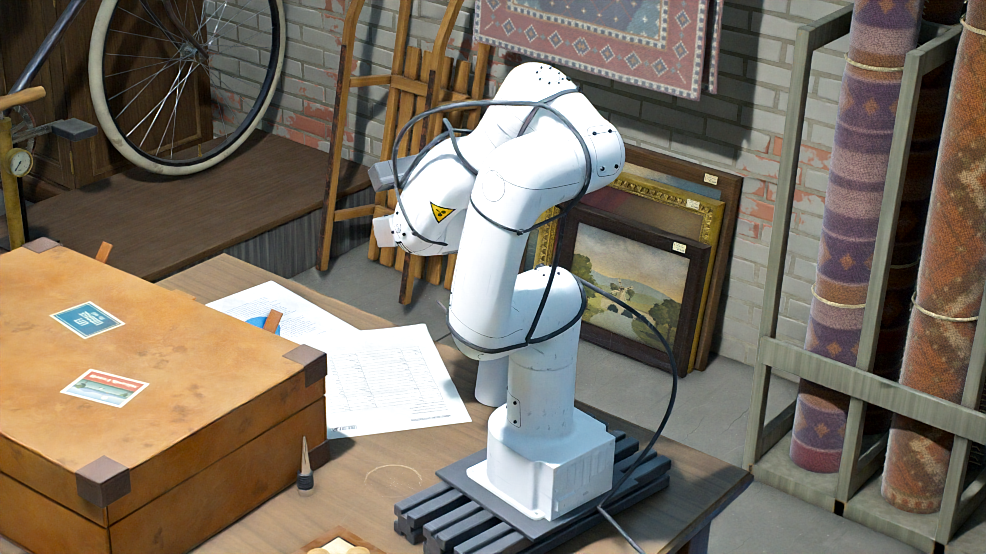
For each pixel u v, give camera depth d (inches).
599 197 146.71
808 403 124.00
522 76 62.52
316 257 161.95
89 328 74.02
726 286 143.70
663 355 143.64
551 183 59.25
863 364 116.57
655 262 142.74
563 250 148.49
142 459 63.85
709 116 138.45
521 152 58.95
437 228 66.70
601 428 69.80
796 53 110.98
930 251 112.27
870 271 117.63
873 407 130.40
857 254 116.59
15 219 132.62
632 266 144.41
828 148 131.80
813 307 121.15
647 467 72.65
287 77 172.89
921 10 108.93
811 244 136.11
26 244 82.37
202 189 160.87
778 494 125.69
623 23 124.73
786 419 130.11
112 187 160.68
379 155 167.76
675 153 142.28
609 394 139.66
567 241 148.08
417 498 69.77
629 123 144.33
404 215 67.14
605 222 144.94
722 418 136.38
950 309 112.71
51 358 71.30
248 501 70.72
